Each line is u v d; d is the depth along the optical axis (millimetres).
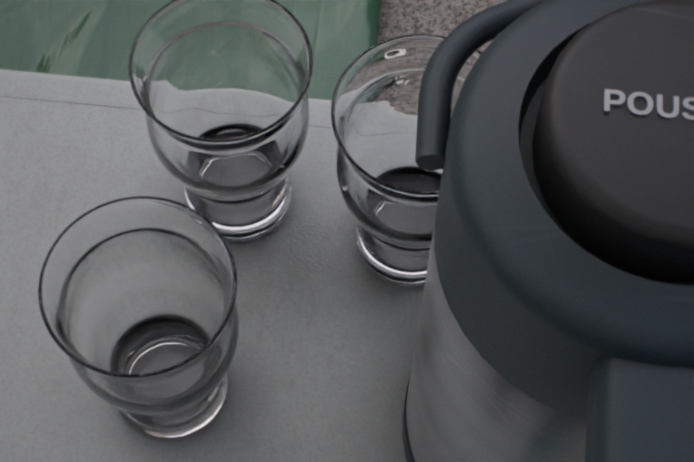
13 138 810
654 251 415
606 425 417
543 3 472
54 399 742
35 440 732
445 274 492
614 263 432
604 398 422
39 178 799
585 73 429
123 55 1694
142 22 1714
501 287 435
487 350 484
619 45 434
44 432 734
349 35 1702
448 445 608
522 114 452
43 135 811
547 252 426
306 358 753
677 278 429
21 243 781
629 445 412
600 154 417
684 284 432
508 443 542
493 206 434
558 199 432
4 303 765
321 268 776
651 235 409
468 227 439
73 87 825
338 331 760
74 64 1688
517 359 468
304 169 803
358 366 752
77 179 799
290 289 771
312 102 823
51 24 1712
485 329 472
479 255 438
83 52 1695
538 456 537
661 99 423
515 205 432
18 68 1686
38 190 796
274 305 766
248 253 780
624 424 415
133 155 806
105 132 812
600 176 414
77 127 814
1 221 787
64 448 730
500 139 442
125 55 1694
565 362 445
